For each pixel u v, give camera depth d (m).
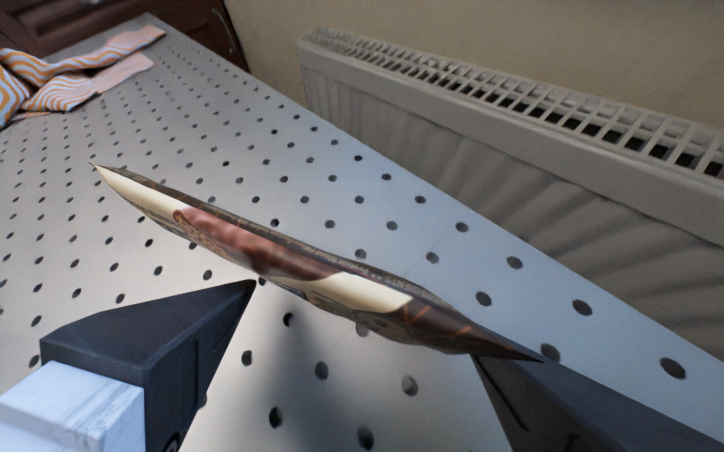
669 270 0.208
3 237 0.191
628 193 0.197
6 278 0.165
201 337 0.060
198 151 0.206
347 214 0.141
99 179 0.211
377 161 0.160
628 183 0.193
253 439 0.092
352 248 0.128
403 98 0.318
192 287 0.133
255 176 0.174
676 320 0.227
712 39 0.179
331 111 0.482
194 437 0.095
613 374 0.083
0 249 0.183
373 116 0.392
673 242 0.194
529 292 0.101
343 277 0.065
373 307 0.062
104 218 0.183
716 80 0.188
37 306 0.146
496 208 0.310
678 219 0.183
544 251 0.293
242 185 0.172
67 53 0.492
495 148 0.261
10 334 0.139
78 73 0.359
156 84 0.308
